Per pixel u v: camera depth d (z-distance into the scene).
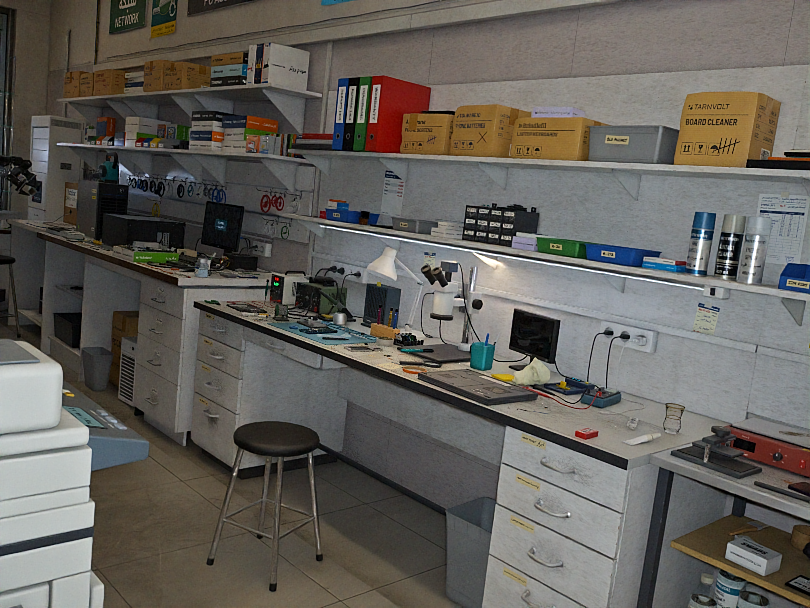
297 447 2.604
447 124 3.065
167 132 5.108
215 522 3.063
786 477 1.926
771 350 2.310
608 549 2.008
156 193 5.382
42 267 6.361
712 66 2.470
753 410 2.368
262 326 3.210
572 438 2.061
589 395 2.454
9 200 7.116
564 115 2.697
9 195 7.110
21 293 6.286
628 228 2.684
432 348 3.045
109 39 6.206
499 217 3.017
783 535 2.254
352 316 3.591
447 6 3.359
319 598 2.577
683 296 2.534
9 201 7.117
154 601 2.448
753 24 2.371
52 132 6.358
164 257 4.238
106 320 4.889
